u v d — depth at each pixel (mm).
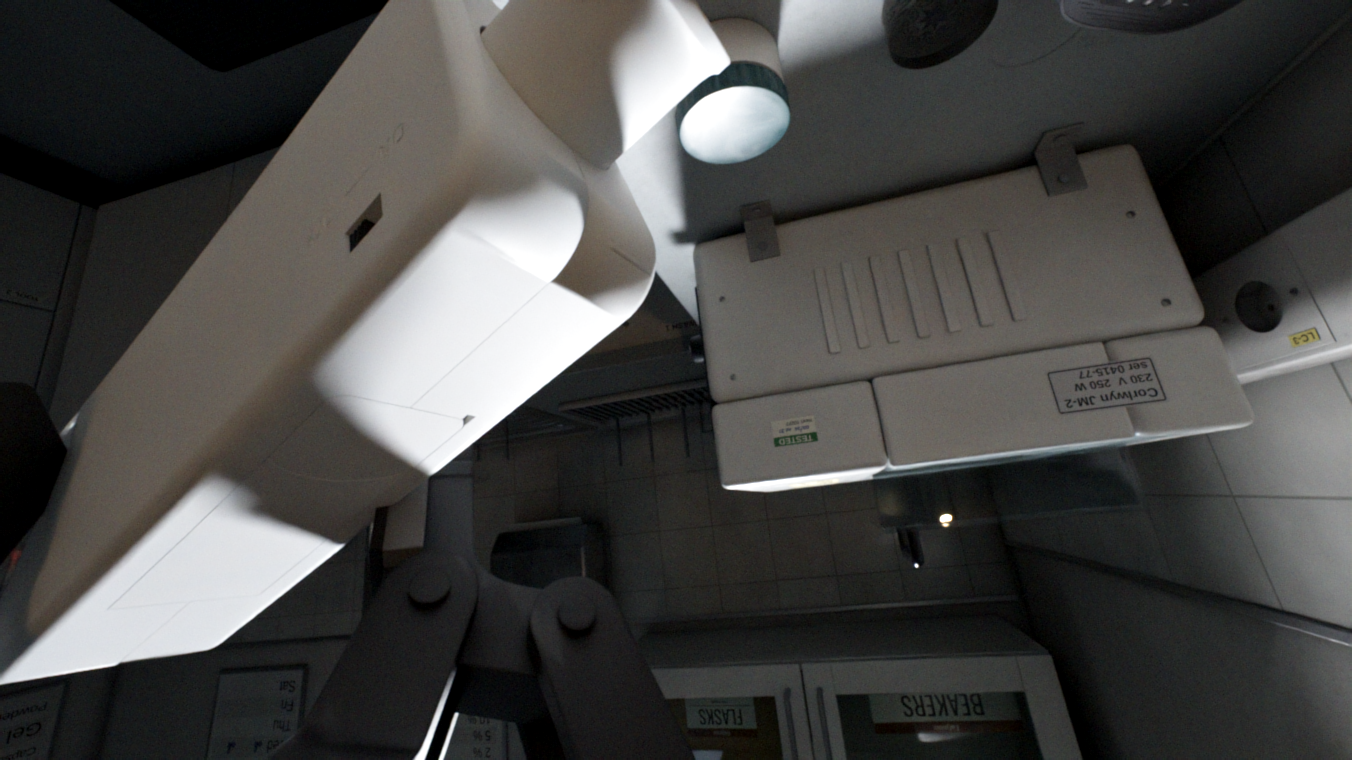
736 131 310
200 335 66
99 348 1380
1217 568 543
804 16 296
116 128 1433
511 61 51
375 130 53
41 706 1700
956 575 1227
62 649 75
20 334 1367
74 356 1399
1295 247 356
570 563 1361
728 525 1400
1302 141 382
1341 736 460
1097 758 958
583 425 1427
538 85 51
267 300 56
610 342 964
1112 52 347
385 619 63
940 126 399
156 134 1462
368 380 53
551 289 53
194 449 56
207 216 1393
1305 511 434
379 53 58
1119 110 405
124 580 67
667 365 961
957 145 424
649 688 64
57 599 68
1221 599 542
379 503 75
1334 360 378
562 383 1003
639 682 65
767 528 1371
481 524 1604
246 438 54
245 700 1690
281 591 86
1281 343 378
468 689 69
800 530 1347
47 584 71
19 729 1654
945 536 1252
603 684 63
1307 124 377
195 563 70
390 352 51
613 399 1120
